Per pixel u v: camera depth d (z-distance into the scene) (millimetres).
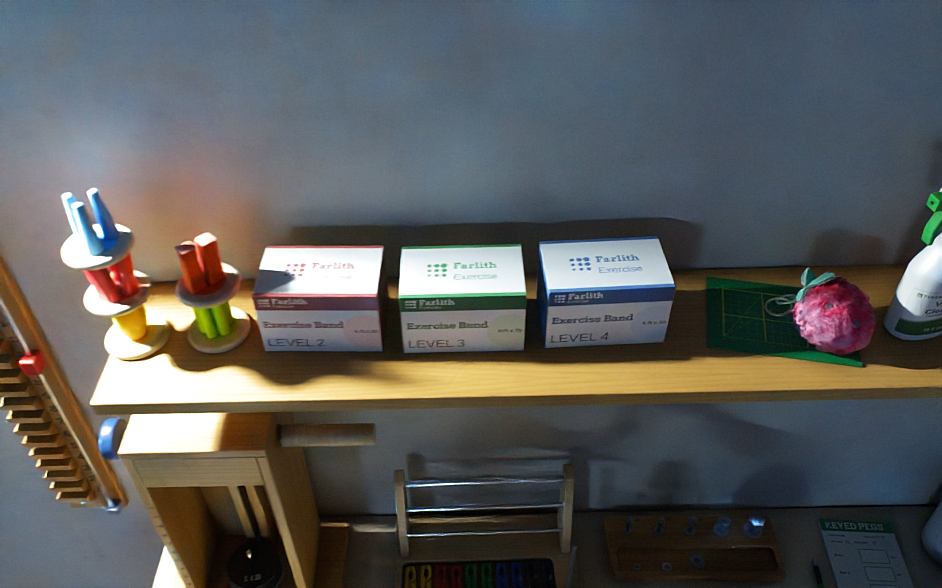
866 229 1077
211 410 983
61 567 1670
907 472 1447
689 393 962
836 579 1405
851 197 1042
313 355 1023
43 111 959
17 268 1123
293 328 1001
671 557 1439
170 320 1078
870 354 995
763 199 1044
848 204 1050
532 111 958
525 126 972
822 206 1052
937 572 1415
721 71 924
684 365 991
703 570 1419
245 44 902
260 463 1113
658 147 992
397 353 1021
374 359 1015
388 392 975
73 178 1023
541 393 966
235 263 1117
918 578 1408
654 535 1462
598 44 902
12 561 1654
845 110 958
